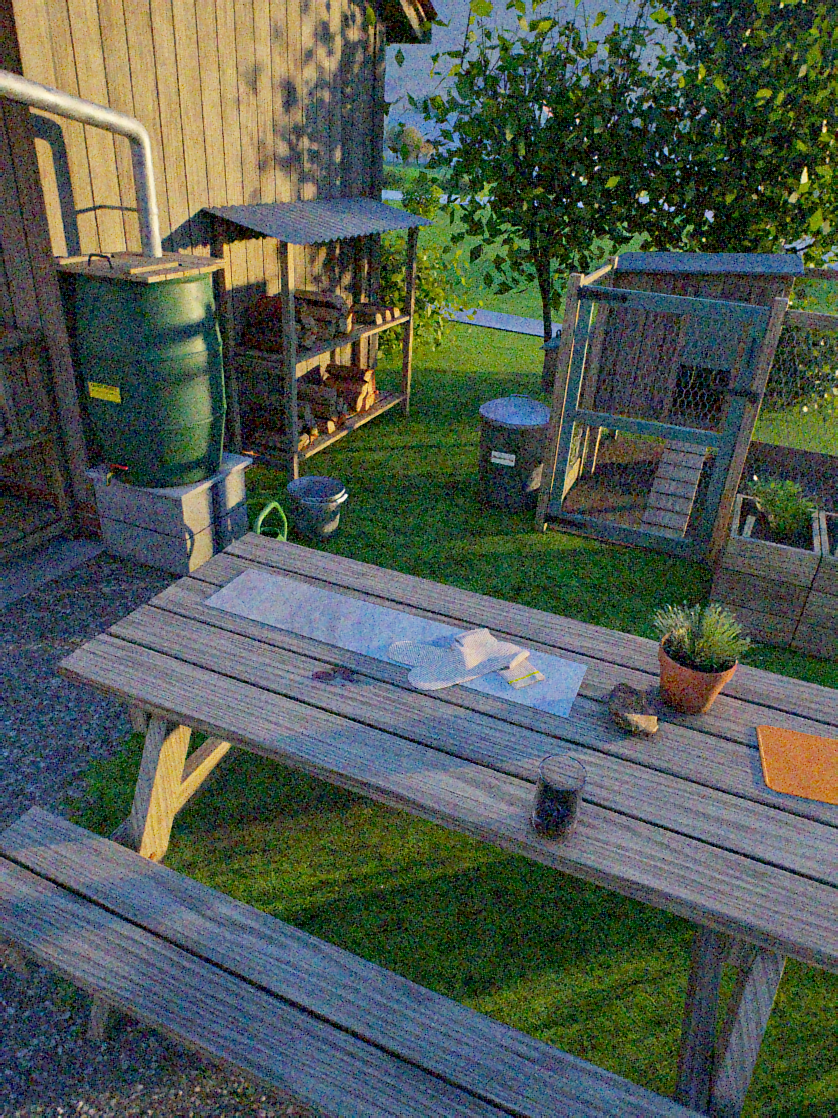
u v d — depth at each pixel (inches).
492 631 70.44
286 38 154.31
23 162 111.00
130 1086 61.26
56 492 140.06
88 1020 65.68
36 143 108.15
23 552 136.59
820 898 46.41
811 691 64.81
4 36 103.17
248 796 89.26
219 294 154.06
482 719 59.52
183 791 69.75
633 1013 68.83
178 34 127.98
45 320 122.73
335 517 146.01
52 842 61.01
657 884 46.76
